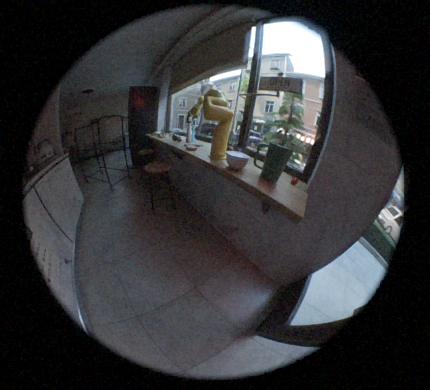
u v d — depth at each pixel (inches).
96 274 16.79
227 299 22.82
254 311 18.76
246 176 18.41
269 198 14.04
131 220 42.11
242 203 31.93
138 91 49.89
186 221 48.58
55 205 12.10
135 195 57.32
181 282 26.10
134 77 59.28
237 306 20.72
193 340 10.20
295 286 20.12
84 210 35.38
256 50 13.54
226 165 21.73
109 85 52.86
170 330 11.80
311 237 17.50
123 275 21.79
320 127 14.77
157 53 31.10
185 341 9.52
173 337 9.97
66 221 17.12
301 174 22.58
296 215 11.38
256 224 29.81
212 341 10.38
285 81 12.64
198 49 25.15
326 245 14.37
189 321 15.56
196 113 39.05
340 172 10.81
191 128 38.22
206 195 45.48
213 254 36.74
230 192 34.49
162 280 25.17
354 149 7.34
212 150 24.54
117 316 9.18
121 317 9.61
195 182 49.37
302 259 19.56
